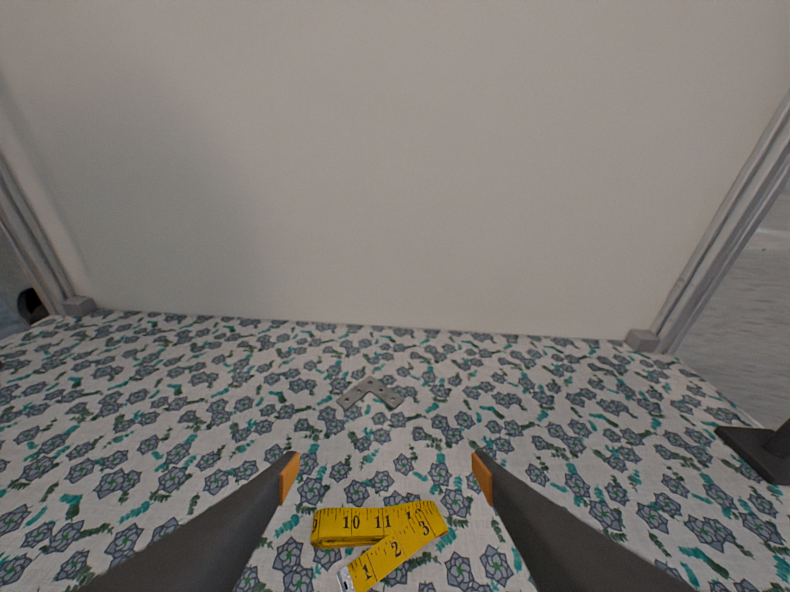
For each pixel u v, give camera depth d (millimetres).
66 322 483
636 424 344
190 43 332
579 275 438
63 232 454
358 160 380
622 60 316
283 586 211
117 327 475
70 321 485
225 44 330
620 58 316
